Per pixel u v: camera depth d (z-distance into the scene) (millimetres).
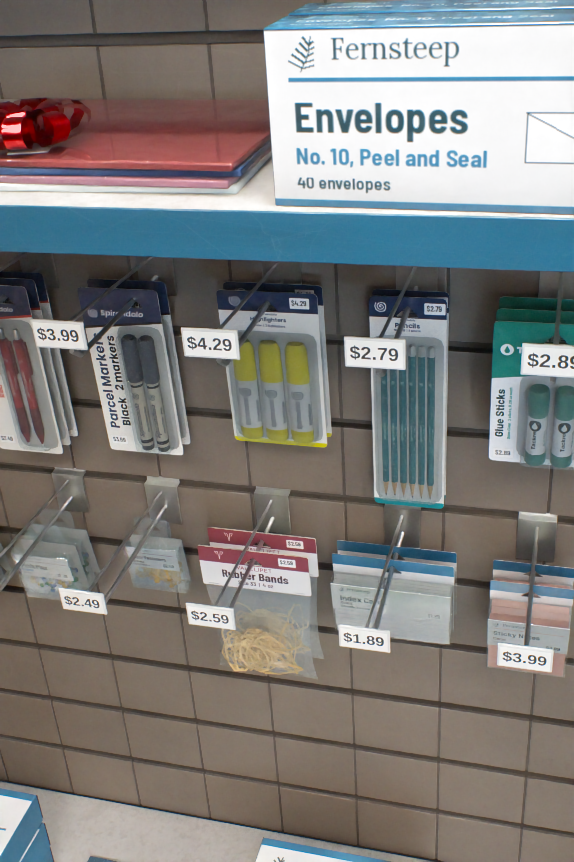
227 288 987
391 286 982
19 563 1112
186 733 1390
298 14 666
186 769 1435
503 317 885
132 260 1042
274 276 1005
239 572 1108
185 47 917
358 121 630
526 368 753
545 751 1234
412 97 613
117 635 1328
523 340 864
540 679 1180
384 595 1029
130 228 682
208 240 672
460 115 610
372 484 1104
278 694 1305
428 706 1248
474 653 1186
